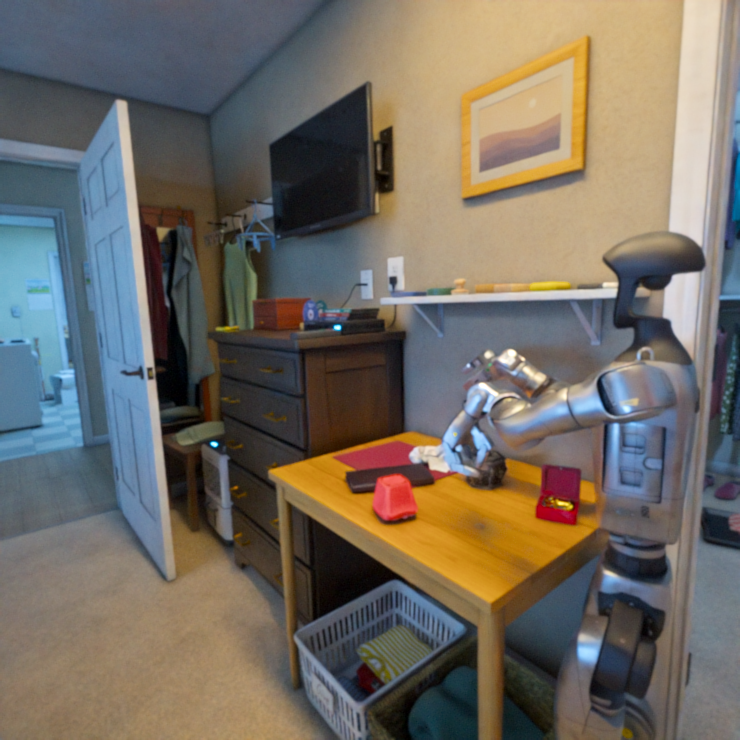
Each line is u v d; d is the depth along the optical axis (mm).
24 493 3127
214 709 1400
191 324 2825
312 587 1586
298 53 2039
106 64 2256
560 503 1024
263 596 1937
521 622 1449
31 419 4861
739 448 2994
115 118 1779
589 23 1082
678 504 667
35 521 2702
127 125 1769
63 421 5161
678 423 643
